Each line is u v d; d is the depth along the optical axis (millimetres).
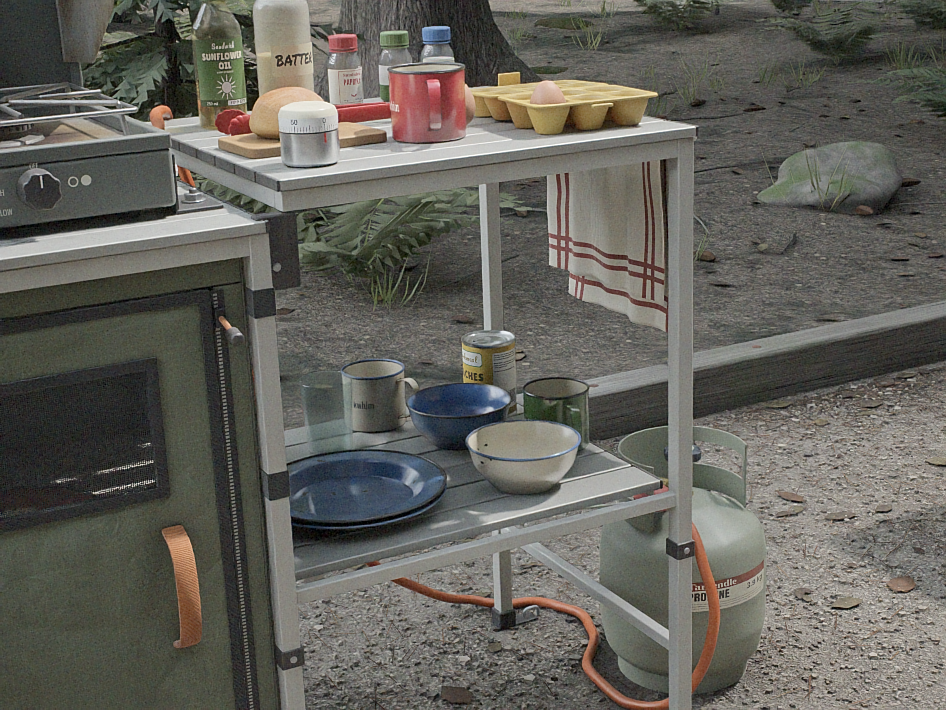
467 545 1776
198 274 1547
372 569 1723
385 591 2554
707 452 3111
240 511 1631
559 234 2142
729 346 3420
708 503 2186
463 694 2212
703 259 4539
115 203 1548
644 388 3222
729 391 3338
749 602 2164
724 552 2125
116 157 1538
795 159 5169
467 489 1906
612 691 2184
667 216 1952
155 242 1500
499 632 2399
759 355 3358
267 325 1581
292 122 1587
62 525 1541
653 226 1937
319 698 2224
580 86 1919
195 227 1533
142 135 1546
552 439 1955
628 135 1731
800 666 2260
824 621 2392
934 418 3251
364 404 2103
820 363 3444
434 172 1632
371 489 1889
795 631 2363
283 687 1701
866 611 2420
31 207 1492
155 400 1553
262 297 1570
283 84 1918
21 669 1548
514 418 2152
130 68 4660
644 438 2265
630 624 2175
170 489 1588
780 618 2408
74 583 1554
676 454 1885
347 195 1590
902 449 3079
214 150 1737
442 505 1860
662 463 2288
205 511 1611
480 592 2528
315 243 4032
